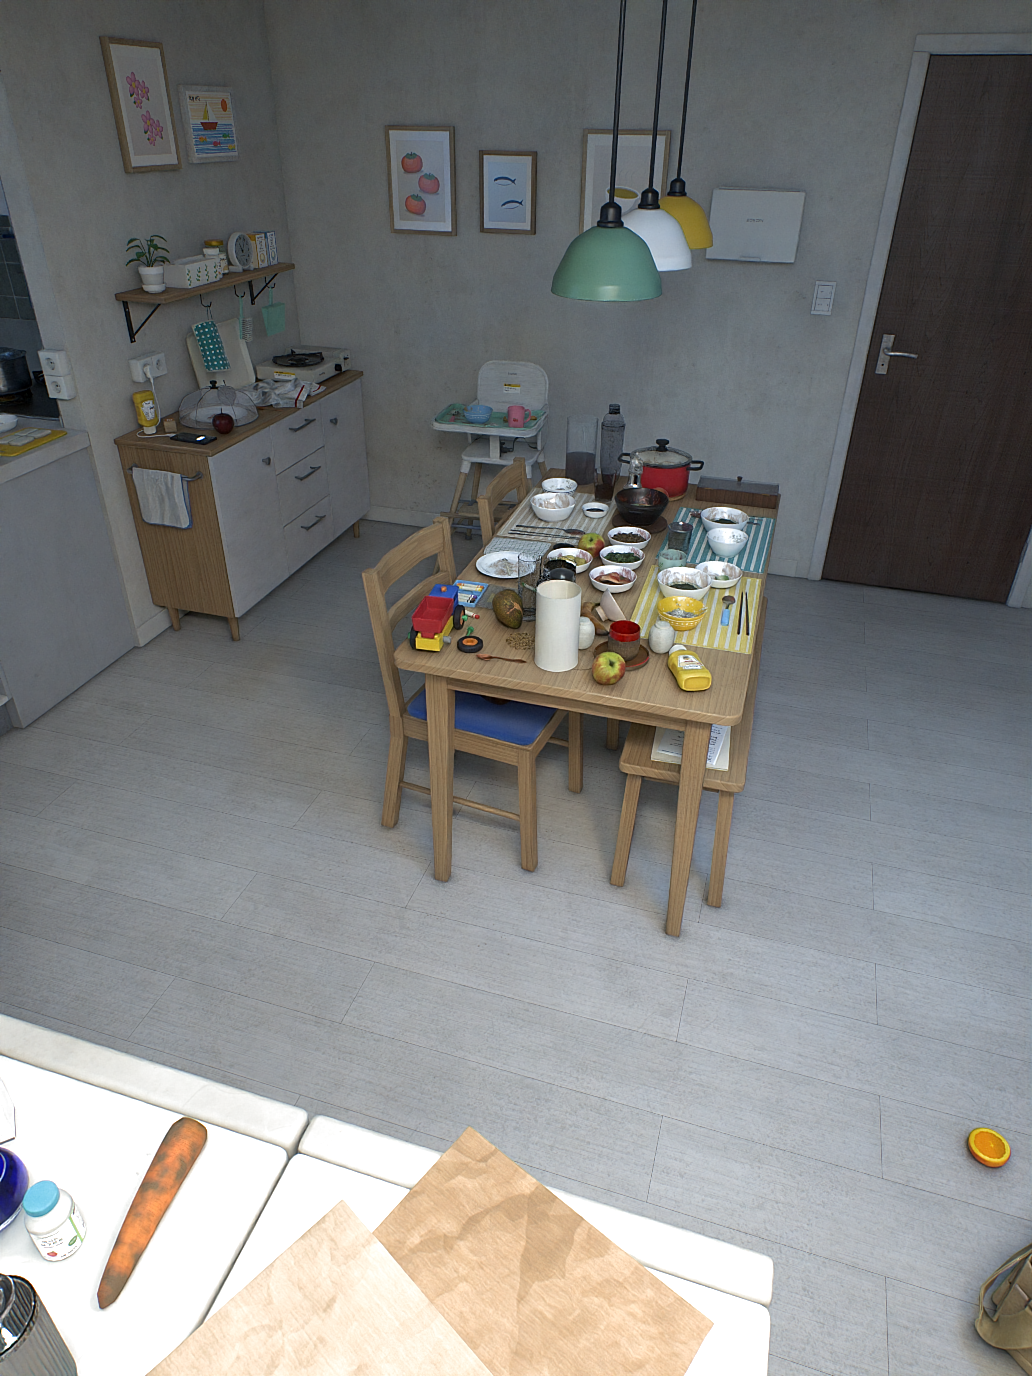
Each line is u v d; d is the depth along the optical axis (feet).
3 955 7.452
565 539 8.761
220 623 12.303
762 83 10.803
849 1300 5.353
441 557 8.540
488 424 11.874
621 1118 6.306
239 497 11.081
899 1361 5.093
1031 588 12.828
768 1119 6.312
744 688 6.529
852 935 7.741
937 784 9.511
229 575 11.214
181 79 10.738
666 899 8.071
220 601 11.463
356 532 14.770
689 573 7.812
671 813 9.066
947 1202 5.843
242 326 11.834
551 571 6.819
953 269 11.184
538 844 8.659
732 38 10.670
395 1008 7.057
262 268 12.031
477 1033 6.874
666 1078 6.572
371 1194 2.770
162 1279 2.562
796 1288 5.404
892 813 9.106
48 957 7.440
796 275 11.720
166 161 10.639
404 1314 2.487
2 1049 3.188
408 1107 6.357
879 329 11.757
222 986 7.215
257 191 12.514
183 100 10.736
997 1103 6.435
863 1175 5.986
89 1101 3.018
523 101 11.642
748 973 7.385
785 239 11.314
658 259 6.713
